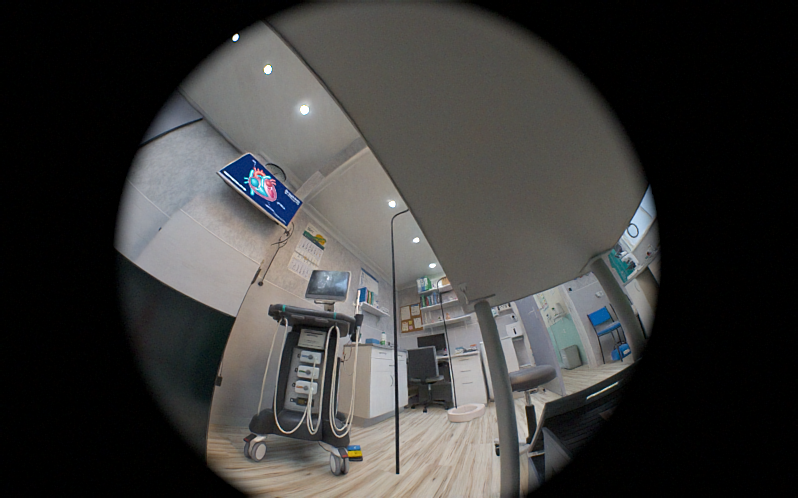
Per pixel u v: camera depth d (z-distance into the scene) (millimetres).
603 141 92
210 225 778
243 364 845
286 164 1474
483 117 127
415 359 2019
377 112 132
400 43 76
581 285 1647
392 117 136
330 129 1241
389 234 2437
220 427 454
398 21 58
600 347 1030
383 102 124
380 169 1637
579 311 1516
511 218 238
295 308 766
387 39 73
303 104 1019
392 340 2812
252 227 1086
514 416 274
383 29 65
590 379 783
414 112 132
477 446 590
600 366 915
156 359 214
